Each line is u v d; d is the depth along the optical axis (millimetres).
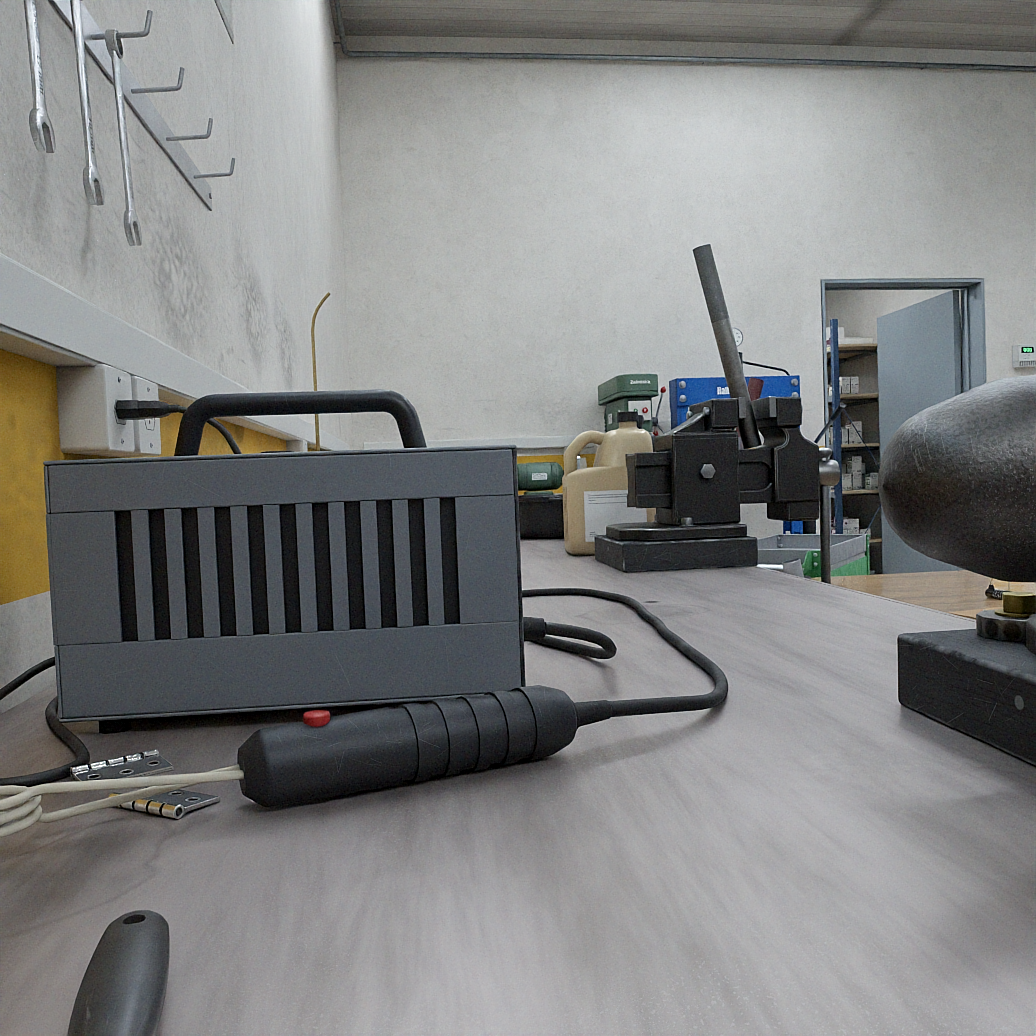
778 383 4689
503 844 411
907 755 514
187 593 624
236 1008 287
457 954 316
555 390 4963
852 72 5091
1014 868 364
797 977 293
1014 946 305
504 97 4873
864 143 5114
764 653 818
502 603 642
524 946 320
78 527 607
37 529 804
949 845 390
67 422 863
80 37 859
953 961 298
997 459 448
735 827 420
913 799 446
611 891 360
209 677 621
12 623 746
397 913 348
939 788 459
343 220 4800
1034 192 5244
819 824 420
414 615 642
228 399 699
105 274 1012
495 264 4901
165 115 1291
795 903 344
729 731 577
